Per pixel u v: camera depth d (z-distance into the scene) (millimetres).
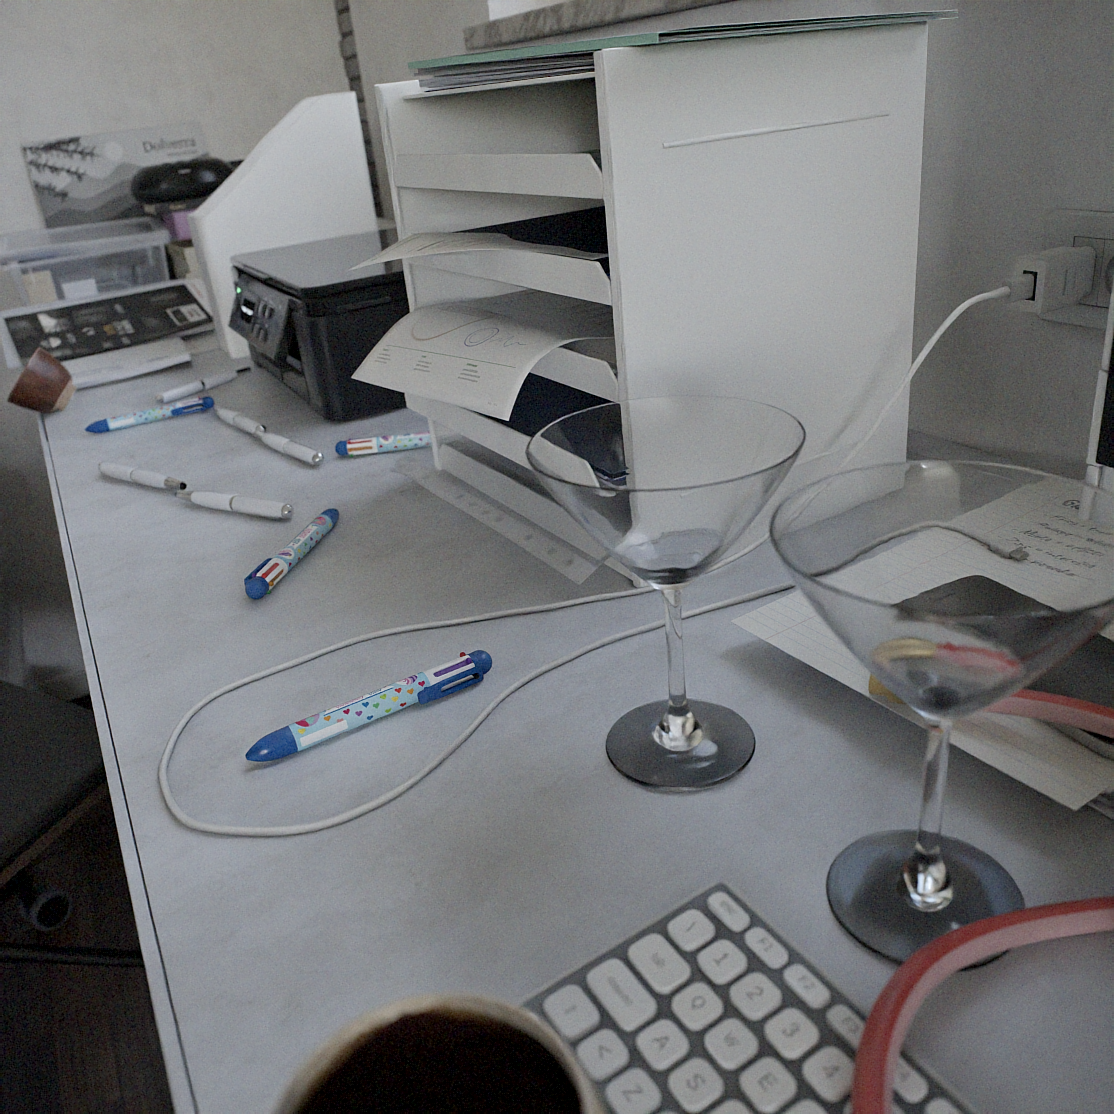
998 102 700
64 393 1204
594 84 851
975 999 346
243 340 1388
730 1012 340
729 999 344
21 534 1922
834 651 521
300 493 875
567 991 355
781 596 621
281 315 1059
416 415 1054
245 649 629
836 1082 308
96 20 1691
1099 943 361
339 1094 239
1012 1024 335
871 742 481
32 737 1113
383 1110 253
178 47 1764
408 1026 241
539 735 514
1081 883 388
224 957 398
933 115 752
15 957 1106
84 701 2061
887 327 684
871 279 661
